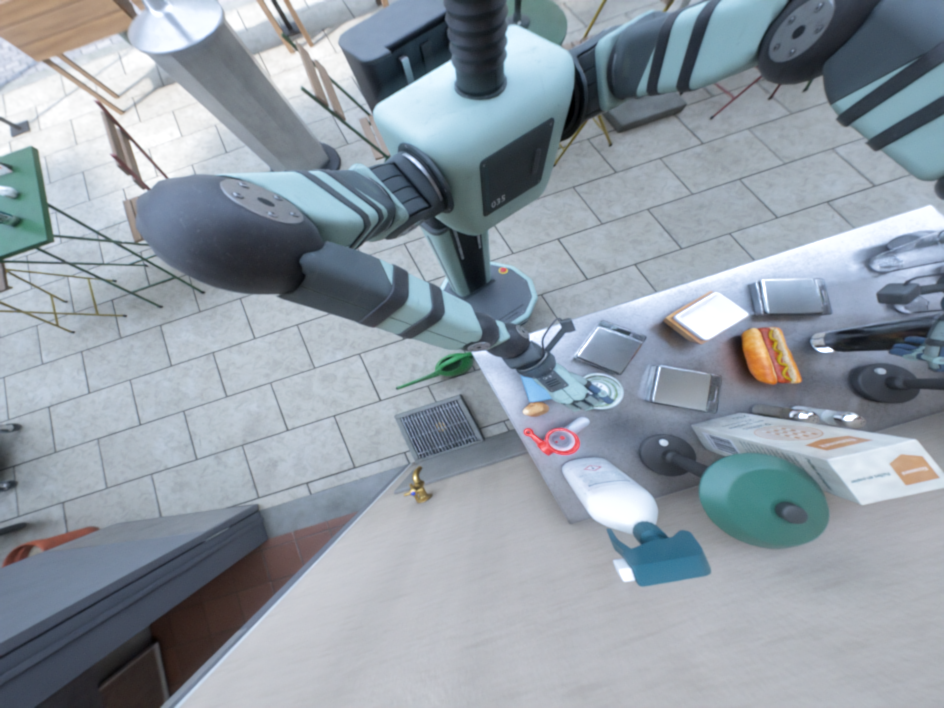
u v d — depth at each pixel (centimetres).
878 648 21.6
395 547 60.7
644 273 148.8
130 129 209.9
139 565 96.0
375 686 31.2
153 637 133.5
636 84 33.0
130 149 109.2
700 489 32.4
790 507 28.3
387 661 33.9
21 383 171.1
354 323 158.5
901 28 18.5
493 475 85.5
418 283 23.9
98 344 171.8
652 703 22.5
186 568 104.9
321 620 44.9
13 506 154.6
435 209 39.1
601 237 155.6
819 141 155.4
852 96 21.7
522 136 35.7
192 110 208.1
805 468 32.5
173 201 12.6
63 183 204.4
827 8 19.6
